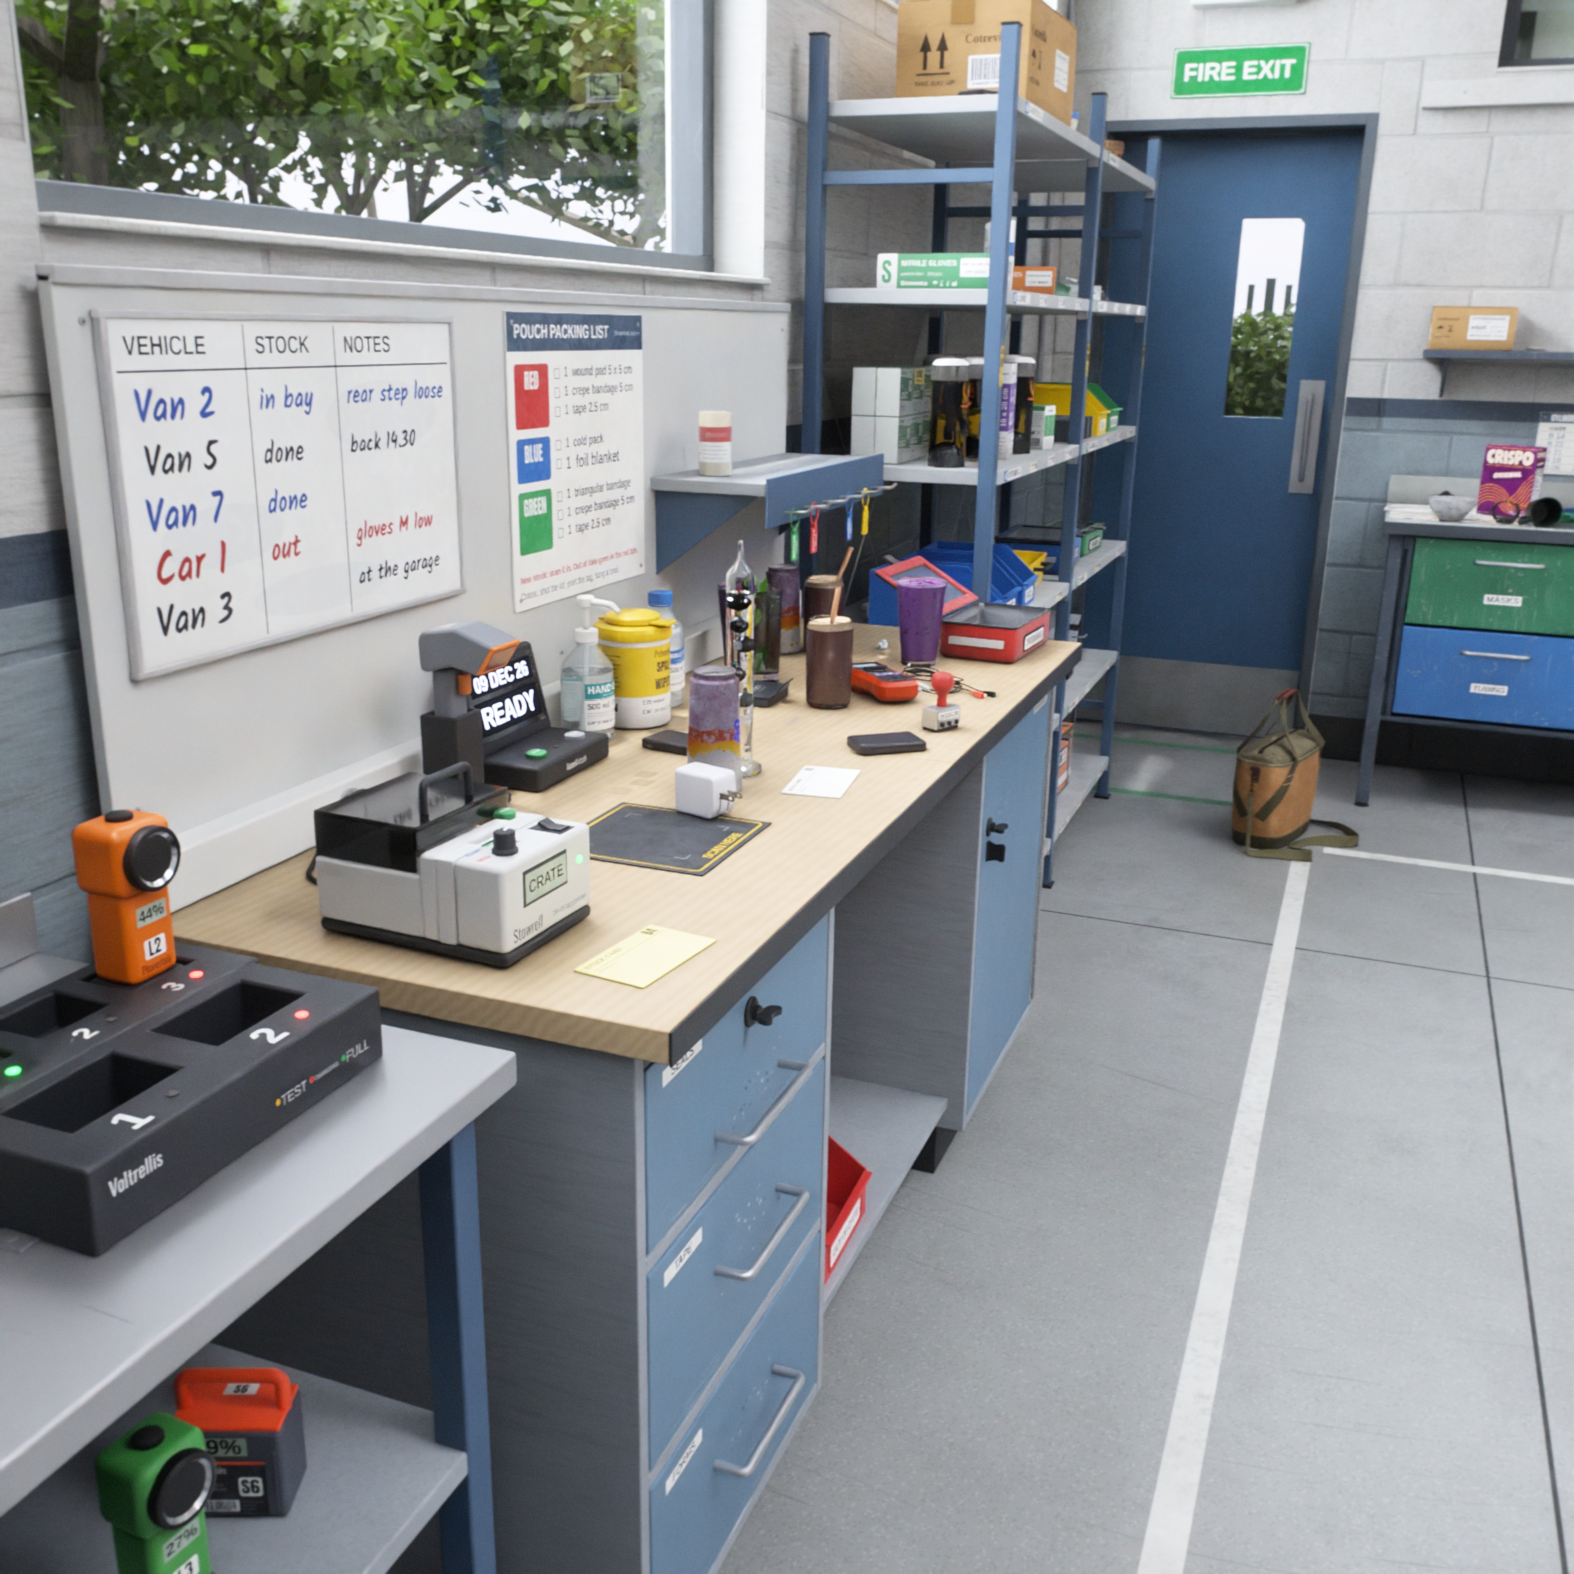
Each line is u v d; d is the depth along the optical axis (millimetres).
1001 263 2827
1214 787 4982
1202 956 3627
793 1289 1818
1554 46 4709
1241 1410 2099
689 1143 1452
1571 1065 3113
